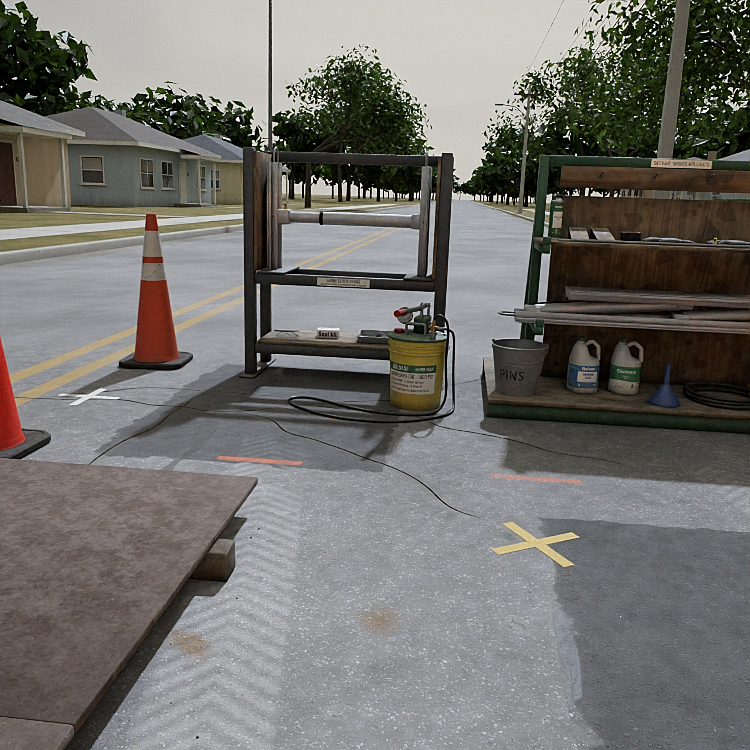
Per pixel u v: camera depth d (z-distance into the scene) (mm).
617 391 3820
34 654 1520
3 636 1576
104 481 2422
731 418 3545
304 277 4170
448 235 4034
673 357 4045
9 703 1374
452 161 3934
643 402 3678
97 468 2531
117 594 1754
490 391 3785
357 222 4225
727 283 3923
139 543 2009
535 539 2367
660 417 3582
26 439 3031
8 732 1302
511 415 3663
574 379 3803
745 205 3823
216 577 2041
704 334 3998
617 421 3610
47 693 1405
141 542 2015
